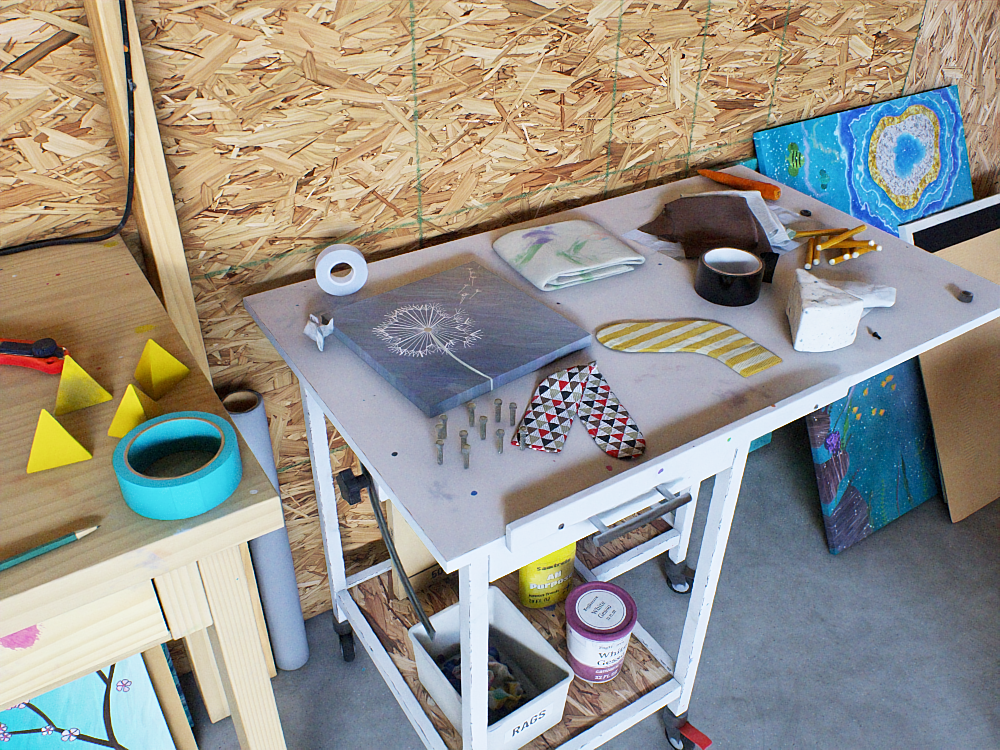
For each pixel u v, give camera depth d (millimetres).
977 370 2016
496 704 1313
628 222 1448
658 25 1466
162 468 755
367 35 1199
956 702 1597
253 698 892
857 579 1841
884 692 1615
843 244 1339
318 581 1690
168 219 1084
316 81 1192
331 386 1060
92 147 1076
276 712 924
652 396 1054
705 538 1240
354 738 1524
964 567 1872
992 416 2042
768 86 1688
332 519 1468
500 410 1001
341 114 1236
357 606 1546
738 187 1559
